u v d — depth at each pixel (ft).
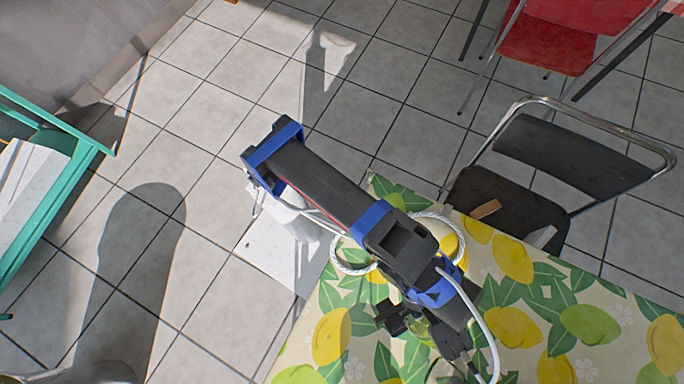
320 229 4.763
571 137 2.477
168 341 4.329
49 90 5.176
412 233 1.114
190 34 6.579
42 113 4.211
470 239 2.294
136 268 4.732
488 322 2.079
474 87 4.963
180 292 4.574
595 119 2.322
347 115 5.654
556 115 5.495
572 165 2.673
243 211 5.021
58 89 5.287
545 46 4.192
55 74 5.155
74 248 4.887
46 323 4.477
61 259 4.828
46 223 4.642
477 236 2.301
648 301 2.093
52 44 4.944
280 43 6.388
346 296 2.174
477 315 1.033
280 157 1.265
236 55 6.306
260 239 4.794
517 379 1.950
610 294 2.117
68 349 4.336
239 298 4.512
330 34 6.433
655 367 1.947
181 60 6.308
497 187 3.452
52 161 4.680
